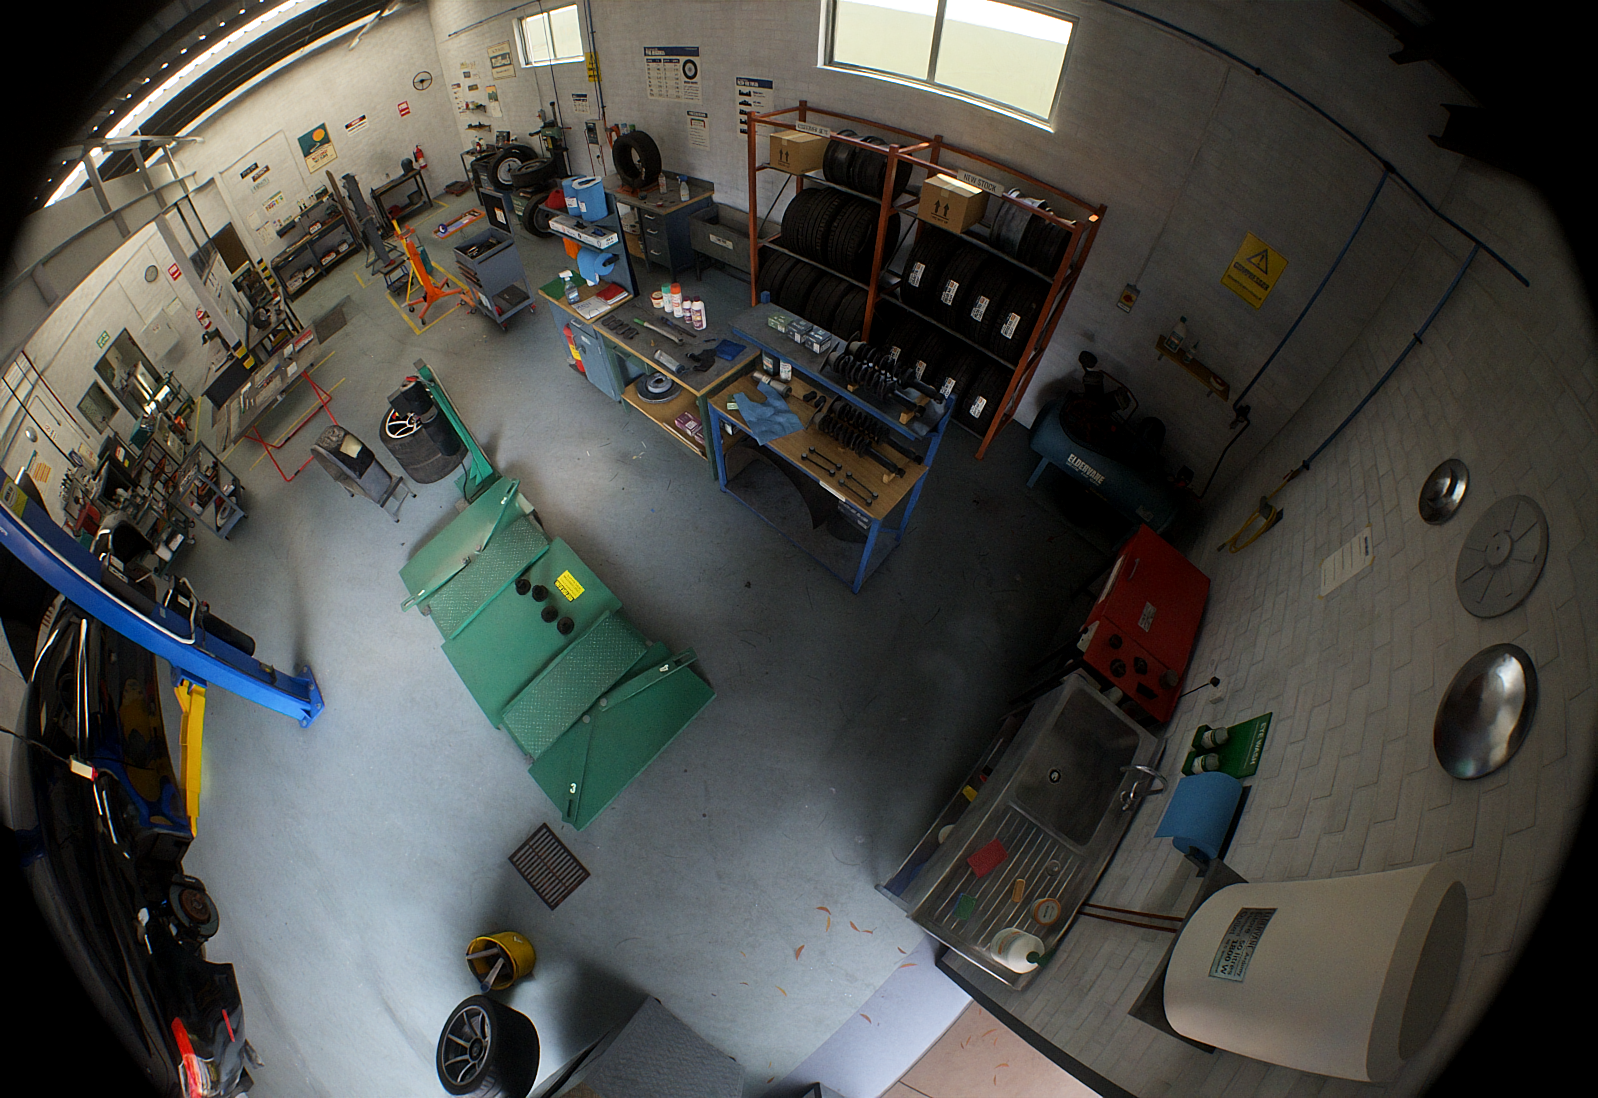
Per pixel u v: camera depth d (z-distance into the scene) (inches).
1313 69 28.47
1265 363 81.47
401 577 117.98
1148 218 83.19
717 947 84.16
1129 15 48.84
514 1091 47.78
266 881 70.96
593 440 146.95
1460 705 15.27
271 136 132.79
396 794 93.00
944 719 109.99
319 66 124.59
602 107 162.12
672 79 134.47
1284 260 63.74
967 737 107.87
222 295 120.18
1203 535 111.62
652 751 101.19
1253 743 47.94
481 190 141.47
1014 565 129.91
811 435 105.04
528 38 146.11
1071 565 130.37
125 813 25.30
